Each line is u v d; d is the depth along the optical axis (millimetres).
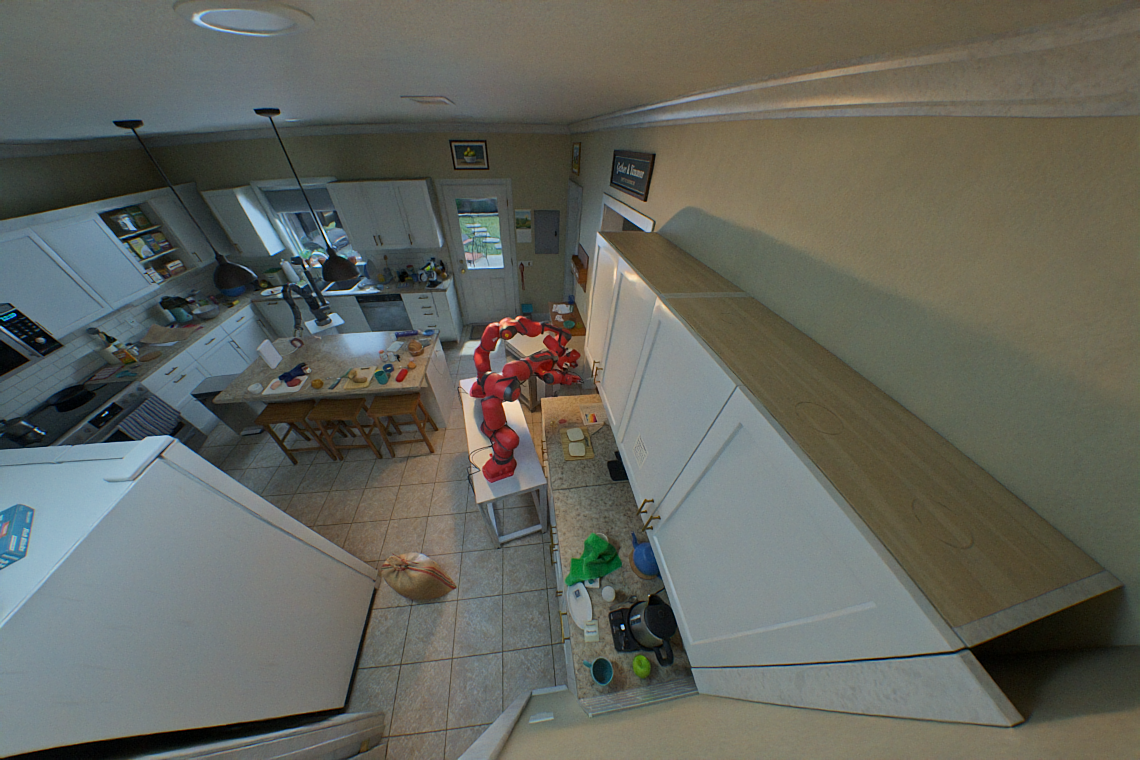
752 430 514
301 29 415
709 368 627
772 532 487
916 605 279
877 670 313
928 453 428
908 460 418
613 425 1391
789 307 748
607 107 1508
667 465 873
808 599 419
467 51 599
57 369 2107
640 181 1559
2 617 488
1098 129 276
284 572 1222
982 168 376
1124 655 259
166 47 449
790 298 742
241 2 321
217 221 3310
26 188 1929
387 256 3910
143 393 2304
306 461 2754
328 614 1460
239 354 3306
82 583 606
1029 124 325
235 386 2243
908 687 280
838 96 546
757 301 844
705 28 428
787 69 594
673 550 863
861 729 290
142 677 689
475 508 2463
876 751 237
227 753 710
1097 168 281
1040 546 315
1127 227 267
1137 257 264
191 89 792
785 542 460
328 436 2571
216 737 991
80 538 616
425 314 3920
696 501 724
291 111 1552
